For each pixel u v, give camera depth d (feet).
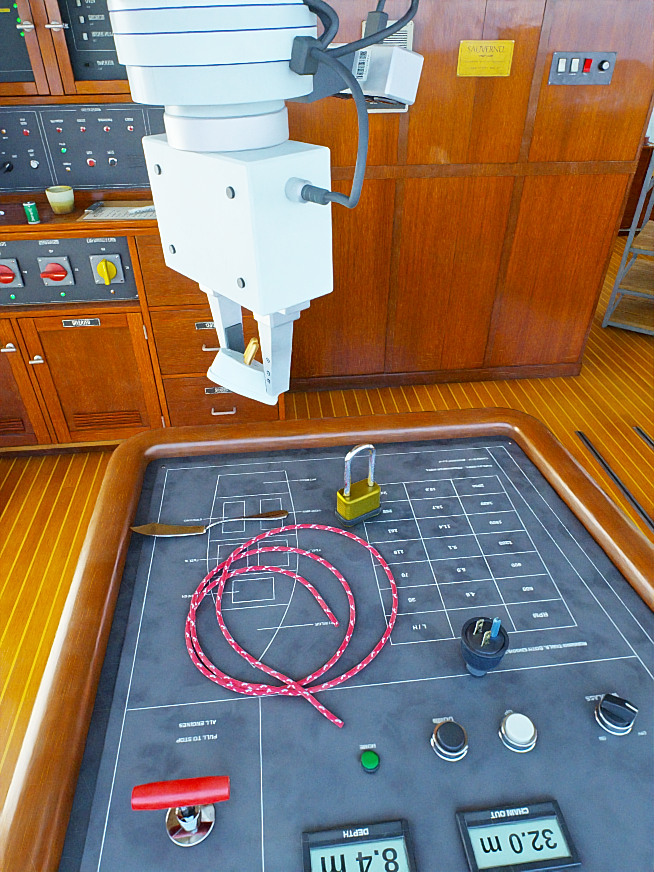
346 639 1.872
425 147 6.994
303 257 1.037
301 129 6.732
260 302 1.023
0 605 5.625
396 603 1.988
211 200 1.009
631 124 7.092
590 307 8.527
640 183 13.492
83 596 1.933
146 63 0.856
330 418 2.789
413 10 0.931
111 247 6.003
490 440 2.782
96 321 6.279
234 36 0.821
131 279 6.222
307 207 0.995
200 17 0.802
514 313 8.448
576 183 7.443
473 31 6.345
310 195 0.915
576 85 6.772
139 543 2.243
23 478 7.167
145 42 0.838
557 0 6.258
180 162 1.037
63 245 5.937
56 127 6.105
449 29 6.311
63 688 1.668
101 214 6.022
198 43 0.820
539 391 8.809
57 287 6.183
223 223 1.009
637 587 2.044
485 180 7.298
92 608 1.895
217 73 0.851
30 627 5.423
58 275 5.967
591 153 7.244
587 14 6.364
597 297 8.428
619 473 7.239
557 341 8.808
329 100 6.588
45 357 6.467
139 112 6.111
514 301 8.334
